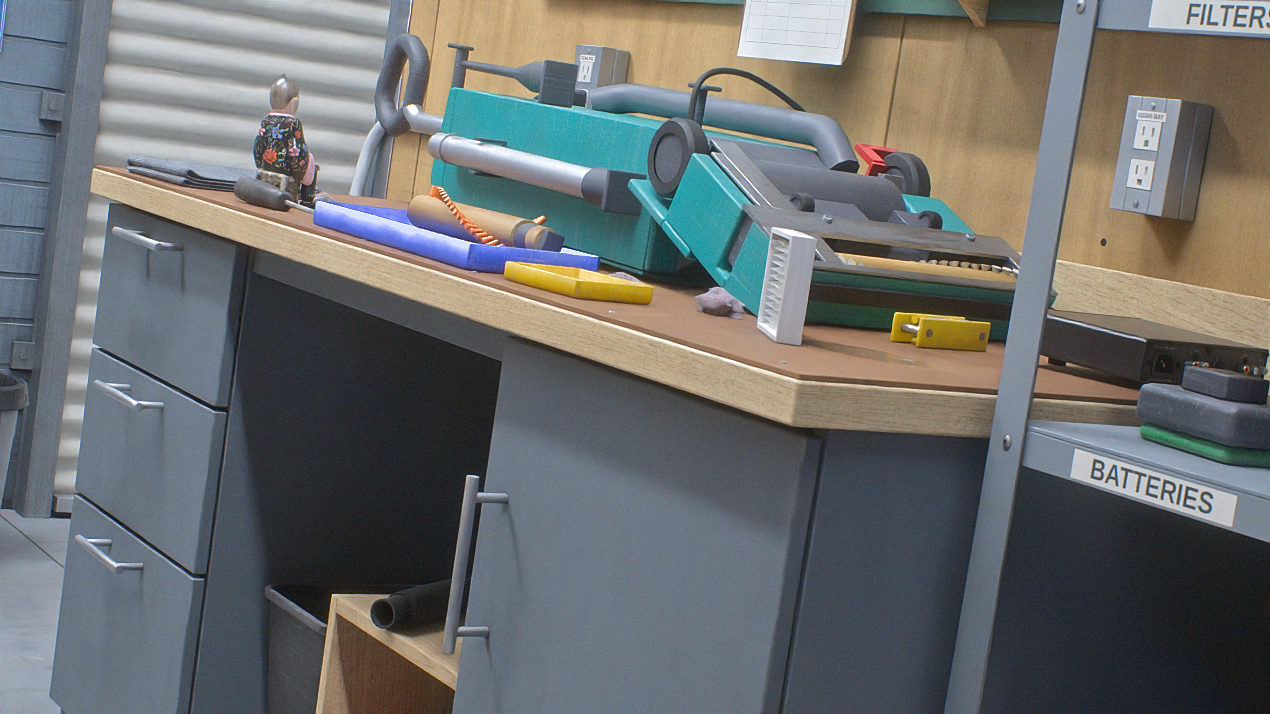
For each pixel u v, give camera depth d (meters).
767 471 1.641
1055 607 1.773
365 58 4.931
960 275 2.144
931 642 1.705
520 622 1.940
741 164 2.157
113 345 2.908
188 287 2.688
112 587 2.848
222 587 2.633
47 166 4.632
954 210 2.420
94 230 4.671
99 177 2.927
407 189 3.584
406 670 2.504
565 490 1.889
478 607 2.007
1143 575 1.823
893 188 2.288
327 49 4.877
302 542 2.681
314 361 2.647
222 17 4.744
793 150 2.342
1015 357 1.656
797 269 1.793
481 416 2.788
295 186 2.657
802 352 1.750
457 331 2.131
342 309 2.655
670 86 2.930
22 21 4.550
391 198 3.633
